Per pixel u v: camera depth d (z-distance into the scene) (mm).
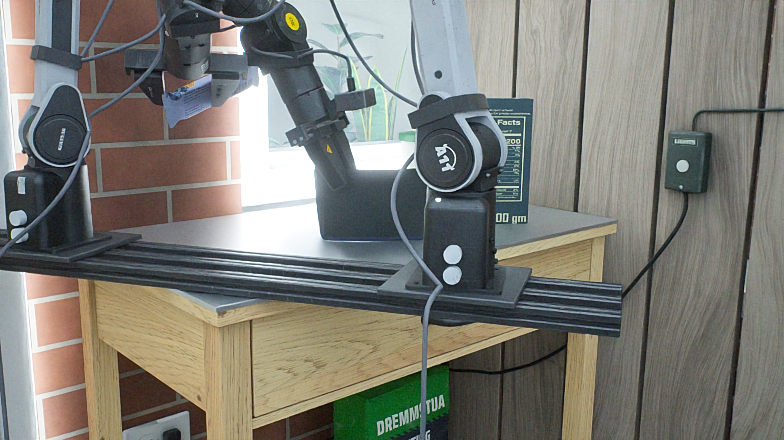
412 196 1016
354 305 722
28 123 842
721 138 1101
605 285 747
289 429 1412
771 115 1046
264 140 1286
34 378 1081
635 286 1236
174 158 1174
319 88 977
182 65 906
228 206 1252
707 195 1127
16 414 1076
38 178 812
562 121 1304
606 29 1220
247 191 1277
